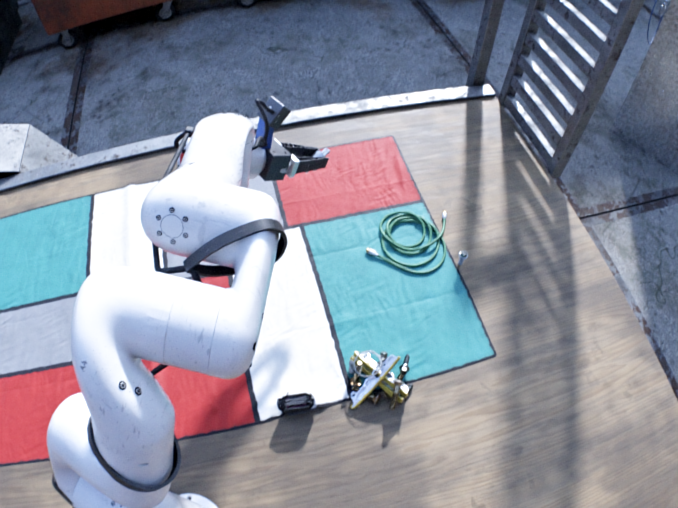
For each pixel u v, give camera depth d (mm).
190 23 2596
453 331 995
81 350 386
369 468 839
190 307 422
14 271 1043
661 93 1843
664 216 1878
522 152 1301
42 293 1014
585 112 1080
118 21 2647
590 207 1885
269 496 805
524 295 1047
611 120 2222
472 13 2735
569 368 950
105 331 398
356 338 983
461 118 1369
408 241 1120
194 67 2338
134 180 1209
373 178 1225
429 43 2503
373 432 877
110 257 1075
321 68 2336
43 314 984
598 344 980
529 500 800
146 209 469
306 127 1327
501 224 1156
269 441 862
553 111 2224
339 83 2268
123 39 2519
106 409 391
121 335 408
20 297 1005
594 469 827
